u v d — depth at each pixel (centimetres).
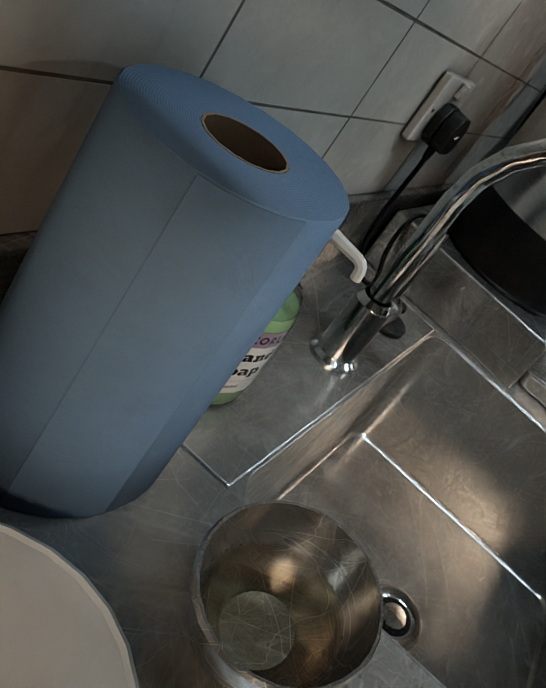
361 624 37.0
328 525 39.3
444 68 64.7
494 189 82.7
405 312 80.5
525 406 83.3
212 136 28.3
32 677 26.4
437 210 55.4
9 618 27.1
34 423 30.4
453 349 82.3
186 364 30.6
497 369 83.3
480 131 94.2
